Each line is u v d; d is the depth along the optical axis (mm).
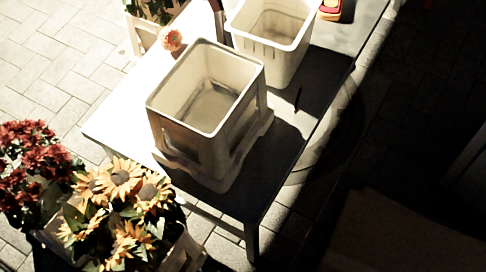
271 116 1338
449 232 1548
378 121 1968
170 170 1312
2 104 2089
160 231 1181
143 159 1333
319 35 1538
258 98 1223
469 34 2191
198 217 1786
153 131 1203
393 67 2106
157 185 1249
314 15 1280
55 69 2176
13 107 2077
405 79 2070
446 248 1521
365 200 1618
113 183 1251
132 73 1489
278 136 1354
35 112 2058
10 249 1747
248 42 1283
